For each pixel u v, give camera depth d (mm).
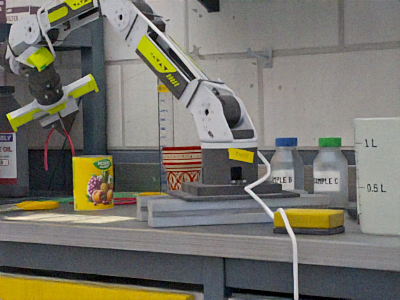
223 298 1720
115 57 2681
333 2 2299
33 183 2873
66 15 2137
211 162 1892
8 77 2917
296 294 1598
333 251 1585
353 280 1607
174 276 1816
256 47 2423
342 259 1576
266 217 1861
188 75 2022
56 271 2089
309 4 2335
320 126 2328
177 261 1811
